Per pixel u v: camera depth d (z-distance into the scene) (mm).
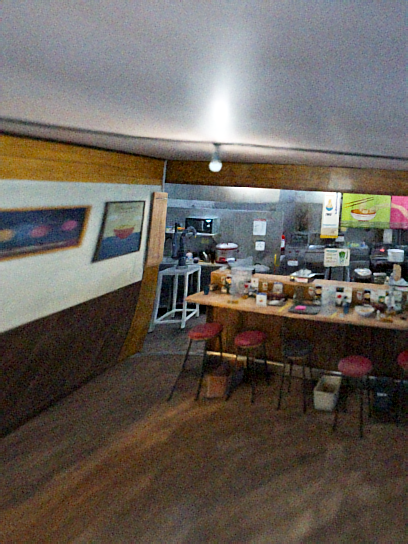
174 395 3010
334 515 2040
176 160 3903
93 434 2862
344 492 2127
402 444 2470
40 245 2778
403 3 515
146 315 3743
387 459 2329
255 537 2028
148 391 3122
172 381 3191
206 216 5313
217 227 5253
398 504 2081
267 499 2140
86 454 2731
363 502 2083
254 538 2026
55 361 3144
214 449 2460
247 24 595
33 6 701
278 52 725
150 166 3605
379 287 3405
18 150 2646
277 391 3038
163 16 598
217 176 3830
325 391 3091
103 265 3180
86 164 2935
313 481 2187
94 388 3341
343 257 4502
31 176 2692
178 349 3728
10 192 2636
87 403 3185
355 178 3647
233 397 2917
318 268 7686
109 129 1941
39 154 2715
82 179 2918
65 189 2835
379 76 846
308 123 1474
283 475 2233
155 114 1409
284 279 3502
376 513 2043
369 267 5302
